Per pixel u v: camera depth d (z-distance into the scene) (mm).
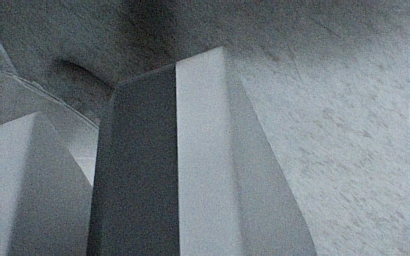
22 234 52
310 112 292
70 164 63
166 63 338
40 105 232
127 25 335
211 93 54
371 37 238
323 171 319
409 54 233
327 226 355
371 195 309
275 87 295
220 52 57
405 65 237
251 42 282
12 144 58
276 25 265
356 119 276
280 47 273
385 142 275
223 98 53
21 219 52
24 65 455
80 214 62
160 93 56
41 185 57
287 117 306
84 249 60
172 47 324
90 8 345
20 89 237
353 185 312
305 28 256
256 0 262
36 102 233
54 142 62
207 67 56
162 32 320
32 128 59
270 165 61
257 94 307
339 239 357
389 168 286
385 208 309
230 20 281
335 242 362
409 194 290
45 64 432
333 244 365
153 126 53
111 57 369
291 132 312
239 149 51
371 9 229
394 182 291
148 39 332
